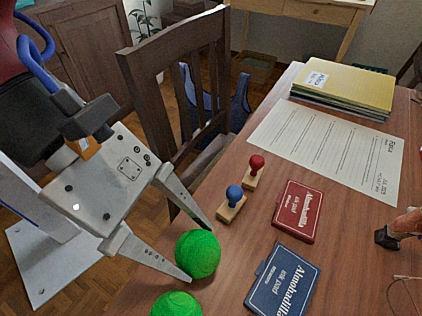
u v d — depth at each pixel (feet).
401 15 5.094
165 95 6.409
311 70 2.044
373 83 1.882
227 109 2.774
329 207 1.231
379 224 1.162
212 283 0.984
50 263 3.322
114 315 0.909
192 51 1.948
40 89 0.581
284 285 0.934
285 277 0.954
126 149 0.788
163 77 7.106
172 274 0.818
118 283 3.172
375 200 1.258
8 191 2.426
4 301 3.035
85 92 4.369
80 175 0.665
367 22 5.487
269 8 4.985
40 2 3.327
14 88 0.543
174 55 1.772
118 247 0.693
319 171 1.400
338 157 1.478
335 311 0.912
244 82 3.536
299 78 1.948
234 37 7.561
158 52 1.587
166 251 1.078
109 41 4.372
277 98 1.949
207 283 0.984
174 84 1.919
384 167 1.418
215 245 0.922
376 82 1.893
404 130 1.654
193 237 0.917
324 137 1.609
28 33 3.210
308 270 0.972
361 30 5.649
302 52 6.728
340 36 5.964
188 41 1.847
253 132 1.651
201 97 2.327
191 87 4.266
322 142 1.574
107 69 4.591
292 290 0.921
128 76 1.452
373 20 5.404
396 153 1.498
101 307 2.980
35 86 0.574
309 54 6.234
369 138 1.598
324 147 1.541
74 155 0.643
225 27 2.085
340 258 1.050
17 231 3.650
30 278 3.187
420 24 5.027
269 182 1.347
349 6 4.178
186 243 0.905
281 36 6.748
